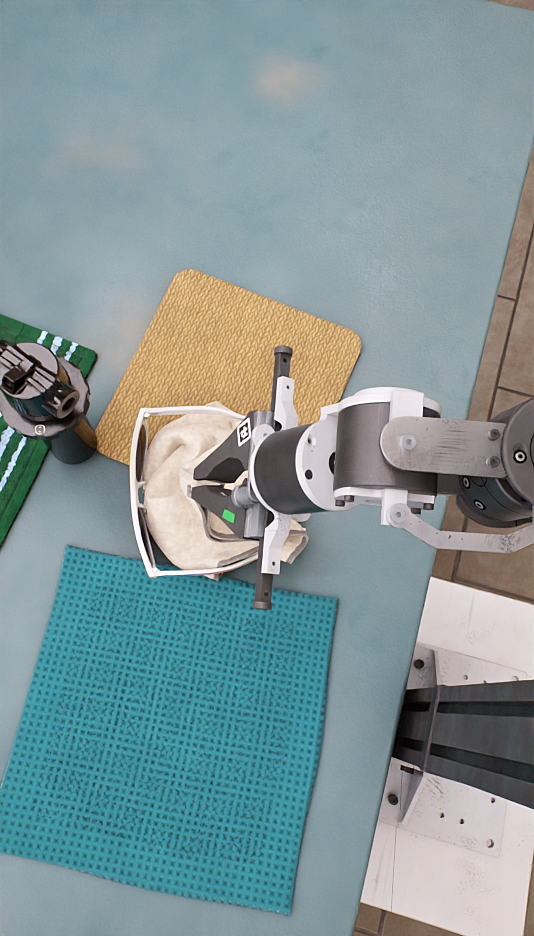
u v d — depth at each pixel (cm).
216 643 63.0
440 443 38.1
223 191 75.8
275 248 74.1
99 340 71.0
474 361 70.9
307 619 63.6
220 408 66.8
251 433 48.9
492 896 82.3
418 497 39.8
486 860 83.3
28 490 66.5
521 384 150.9
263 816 59.3
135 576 64.4
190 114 78.4
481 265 73.8
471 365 70.8
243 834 58.9
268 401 69.1
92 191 75.6
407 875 82.7
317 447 43.9
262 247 74.1
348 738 61.2
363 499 40.7
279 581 64.7
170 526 62.8
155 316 71.4
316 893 58.0
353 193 76.0
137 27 81.4
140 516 63.8
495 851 82.6
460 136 78.0
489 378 151.2
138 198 75.5
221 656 62.7
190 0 82.5
